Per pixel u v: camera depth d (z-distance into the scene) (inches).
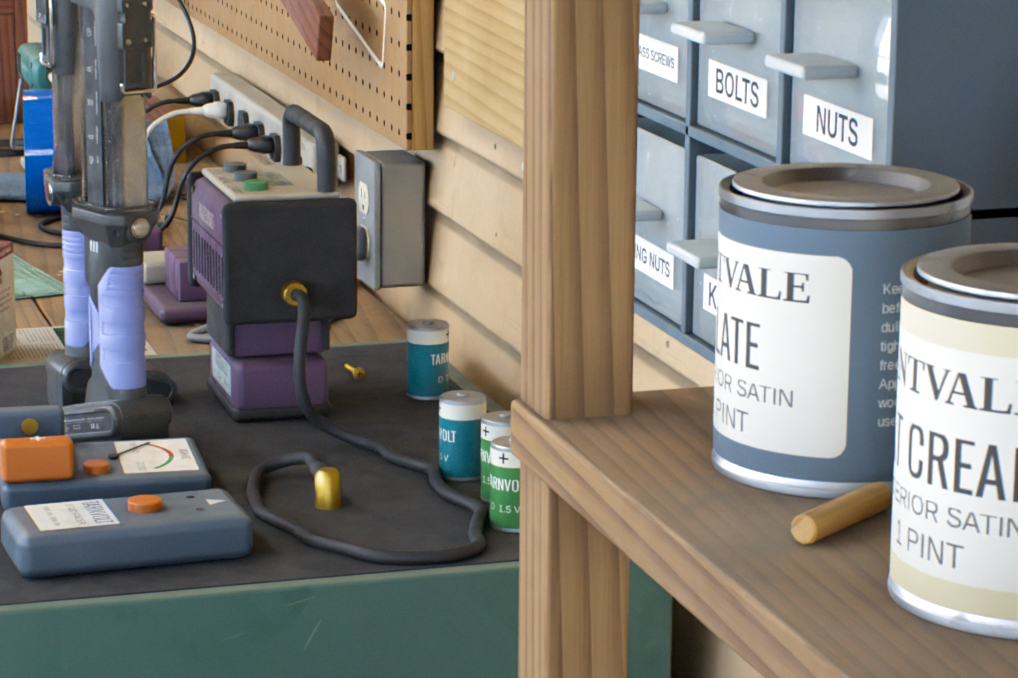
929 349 32.37
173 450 77.23
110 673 67.83
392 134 96.78
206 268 83.91
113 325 78.92
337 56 103.75
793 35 50.51
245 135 115.23
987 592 32.34
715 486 38.32
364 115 100.39
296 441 81.50
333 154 81.49
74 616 67.24
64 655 67.39
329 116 110.51
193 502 71.41
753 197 38.13
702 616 35.33
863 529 36.46
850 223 36.91
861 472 37.68
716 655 73.09
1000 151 47.01
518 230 87.40
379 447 79.99
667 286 57.37
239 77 124.52
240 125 115.65
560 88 40.54
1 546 71.60
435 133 96.61
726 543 35.83
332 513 74.62
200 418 83.90
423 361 85.85
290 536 72.62
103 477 74.70
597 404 41.81
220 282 81.96
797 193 37.58
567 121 40.68
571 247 41.13
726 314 38.36
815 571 34.75
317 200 81.33
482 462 75.59
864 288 37.09
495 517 73.20
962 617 32.60
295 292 80.83
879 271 37.06
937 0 46.06
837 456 37.63
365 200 97.21
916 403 32.72
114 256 78.41
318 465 75.75
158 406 79.60
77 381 83.86
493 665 70.75
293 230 81.17
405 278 97.19
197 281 86.15
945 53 46.32
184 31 138.60
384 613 69.56
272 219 80.91
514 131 84.50
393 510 74.93
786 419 37.74
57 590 68.24
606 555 42.40
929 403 32.48
